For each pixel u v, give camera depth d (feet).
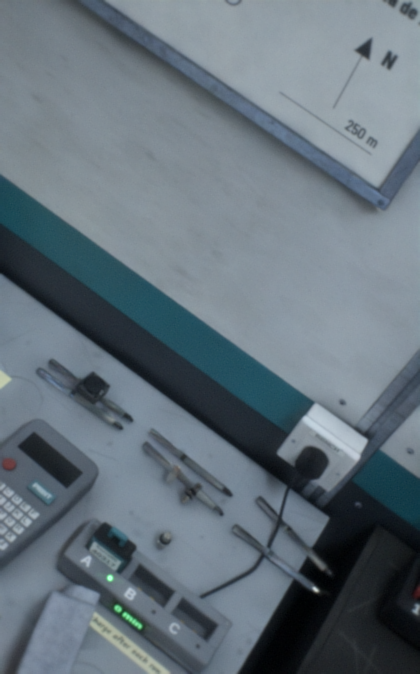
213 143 3.266
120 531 3.330
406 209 3.019
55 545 3.542
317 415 3.661
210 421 4.150
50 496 3.499
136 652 3.392
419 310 3.220
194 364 3.986
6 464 3.518
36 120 3.644
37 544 3.520
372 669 3.496
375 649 3.553
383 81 2.767
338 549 4.200
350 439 3.643
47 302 4.265
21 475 3.522
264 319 3.623
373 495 3.877
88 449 3.857
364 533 4.045
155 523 3.750
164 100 3.269
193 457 4.014
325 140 2.984
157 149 3.412
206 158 3.320
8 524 3.376
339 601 3.629
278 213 3.294
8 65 3.554
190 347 3.937
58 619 3.131
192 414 4.187
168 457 3.969
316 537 3.977
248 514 3.930
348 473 3.864
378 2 2.639
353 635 3.558
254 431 4.034
